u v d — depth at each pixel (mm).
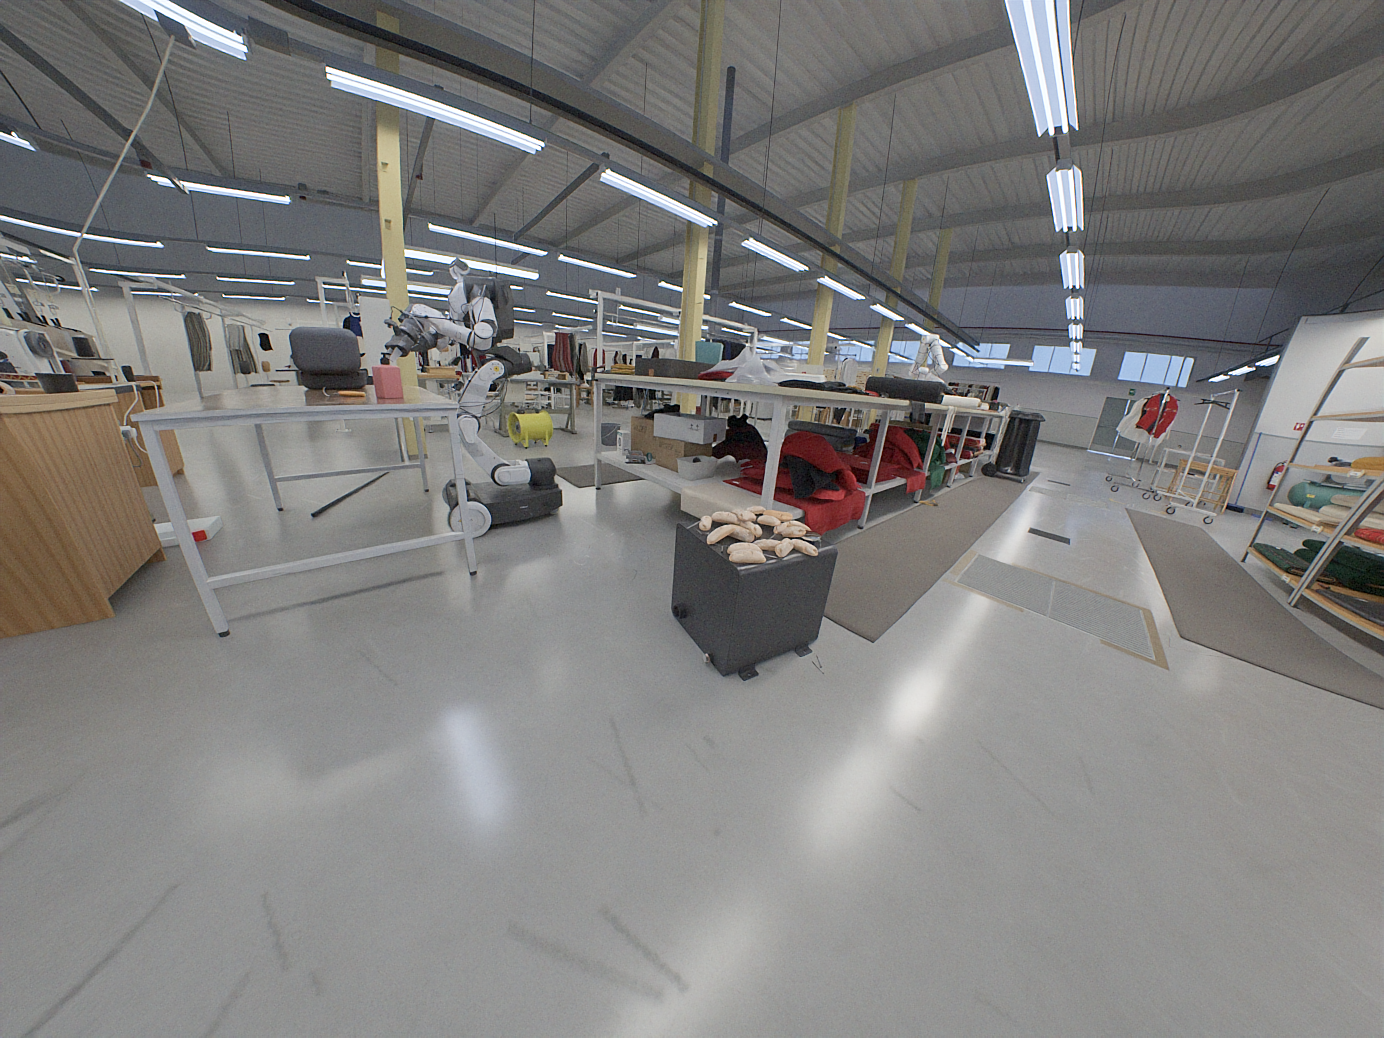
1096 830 704
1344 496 1939
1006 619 1575
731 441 2778
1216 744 884
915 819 765
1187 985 449
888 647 1358
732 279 19916
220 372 10121
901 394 2779
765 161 8726
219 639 1046
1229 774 787
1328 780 762
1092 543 2649
